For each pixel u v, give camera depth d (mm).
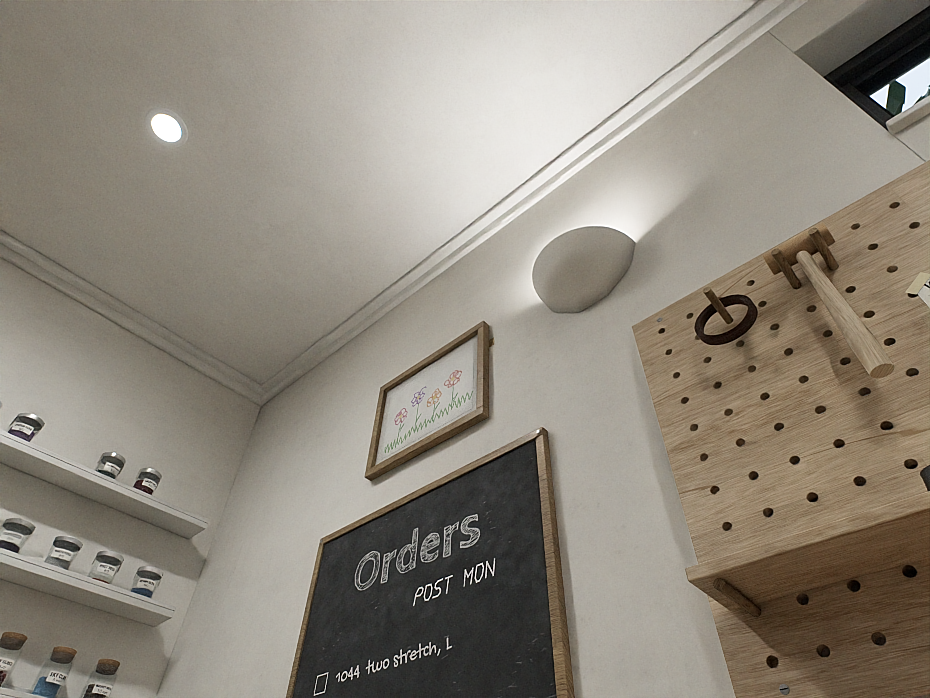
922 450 605
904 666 520
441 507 1123
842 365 714
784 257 799
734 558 576
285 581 1395
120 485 1604
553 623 807
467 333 1413
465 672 868
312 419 1828
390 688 953
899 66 1144
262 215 1704
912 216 761
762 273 880
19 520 1407
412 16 1330
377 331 1864
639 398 952
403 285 1850
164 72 1425
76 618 1469
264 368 2162
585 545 865
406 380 1520
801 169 989
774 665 602
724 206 1070
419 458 1295
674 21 1329
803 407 718
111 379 1839
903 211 775
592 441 971
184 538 1772
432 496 1162
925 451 602
